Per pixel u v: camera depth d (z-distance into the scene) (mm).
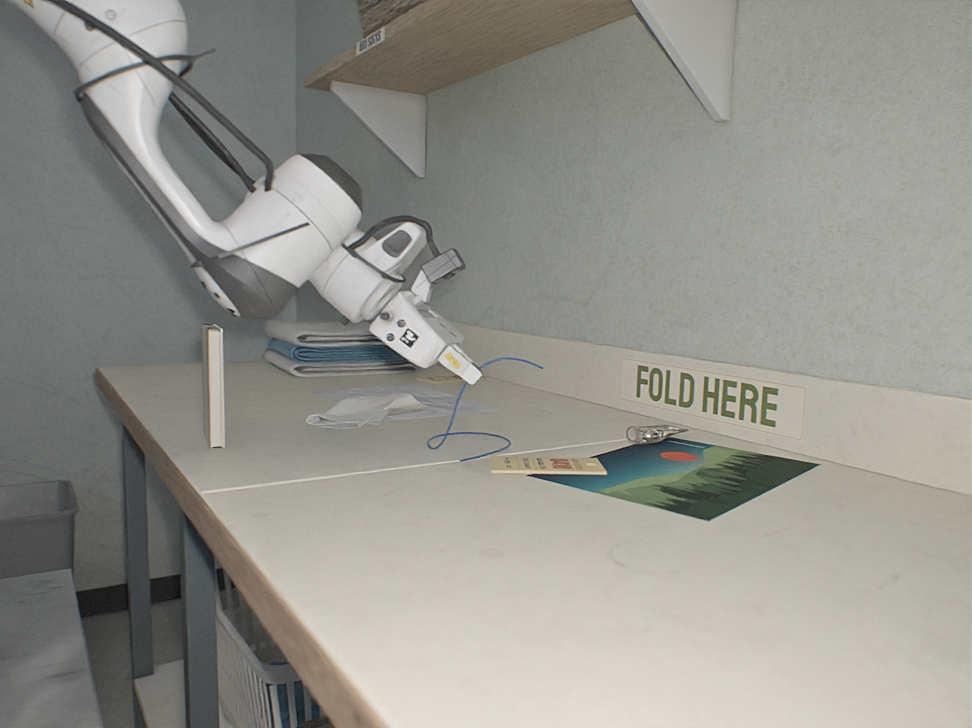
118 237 2317
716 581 545
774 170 981
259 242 714
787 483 811
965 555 607
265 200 730
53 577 916
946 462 793
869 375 883
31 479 2269
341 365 1526
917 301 832
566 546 609
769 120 983
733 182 1037
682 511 705
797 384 944
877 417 856
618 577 549
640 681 408
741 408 1018
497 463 850
